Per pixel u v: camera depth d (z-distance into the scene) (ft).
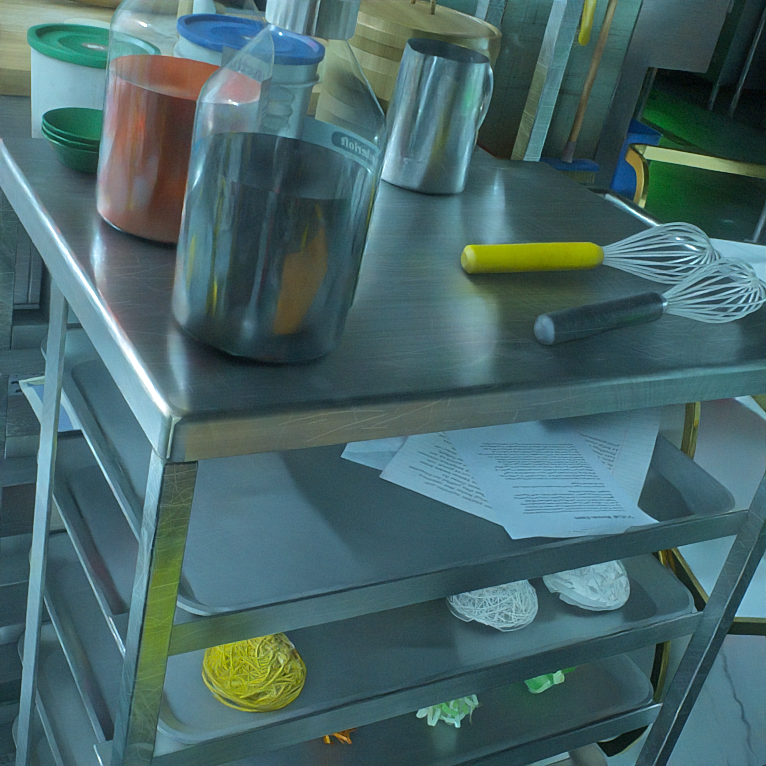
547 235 3.273
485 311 2.664
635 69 12.052
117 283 2.356
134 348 2.126
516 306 2.735
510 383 2.354
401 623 3.166
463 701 3.369
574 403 2.472
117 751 2.349
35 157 2.907
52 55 3.250
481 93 3.296
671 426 5.697
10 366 3.182
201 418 1.972
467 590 2.735
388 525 2.896
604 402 2.525
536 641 3.228
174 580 2.134
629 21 11.703
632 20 11.716
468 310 2.646
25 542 3.649
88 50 3.368
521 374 2.400
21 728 3.170
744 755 5.364
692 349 2.741
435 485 3.110
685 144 18.519
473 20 4.129
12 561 3.619
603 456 3.474
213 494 2.846
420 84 3.208
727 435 5.749
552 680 3.610
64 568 3.639
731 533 3.248
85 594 3.553
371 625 3.130
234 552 2.657
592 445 3.518
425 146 3.283
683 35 12.406
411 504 3.006
